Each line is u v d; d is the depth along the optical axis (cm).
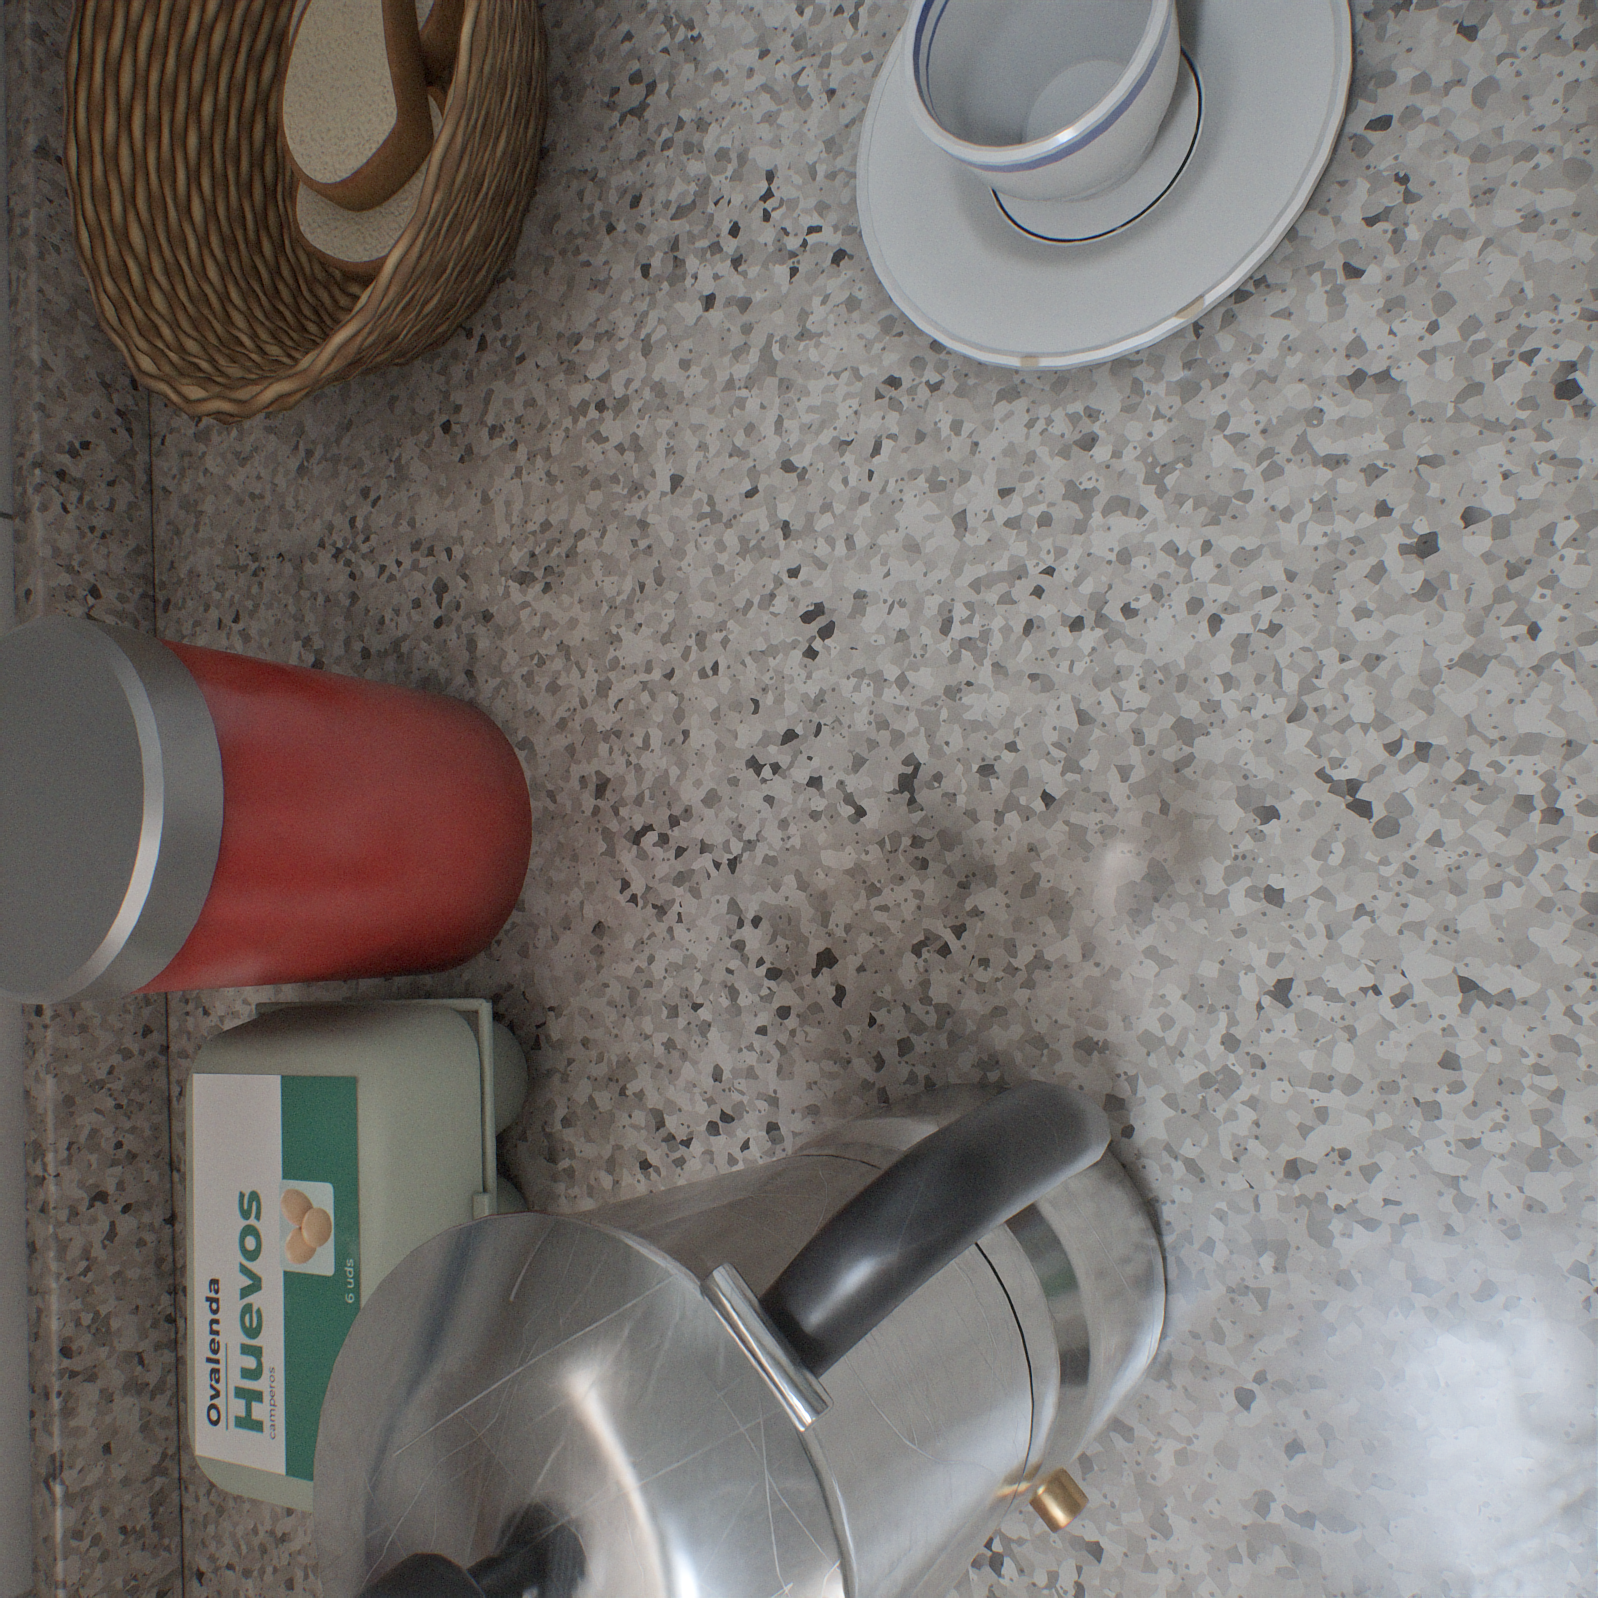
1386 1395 31.1
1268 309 33.6
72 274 53.0
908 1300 22.8
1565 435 30.3
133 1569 49.2
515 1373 19.0
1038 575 36.2
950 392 37.8
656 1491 17.8
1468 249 31.4
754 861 40.2
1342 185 32.9
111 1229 49.9
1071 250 35.4
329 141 45.7
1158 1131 33.9
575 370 44.5
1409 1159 31.1
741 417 41.2
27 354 51.4
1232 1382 32.8
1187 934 33.8
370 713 39.9
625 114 44.0
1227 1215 33.0
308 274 50.3
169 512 54.6
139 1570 49.4
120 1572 48.8
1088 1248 29.6
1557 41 30.7
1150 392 35.0
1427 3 32.1
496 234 43.9
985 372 37.3
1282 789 32.9
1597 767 29.6
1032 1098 20.4
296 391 40.8
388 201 46.3
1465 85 31.6
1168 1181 33.7
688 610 41.8
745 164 41.6
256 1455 39.4
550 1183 43.3
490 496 46.1
